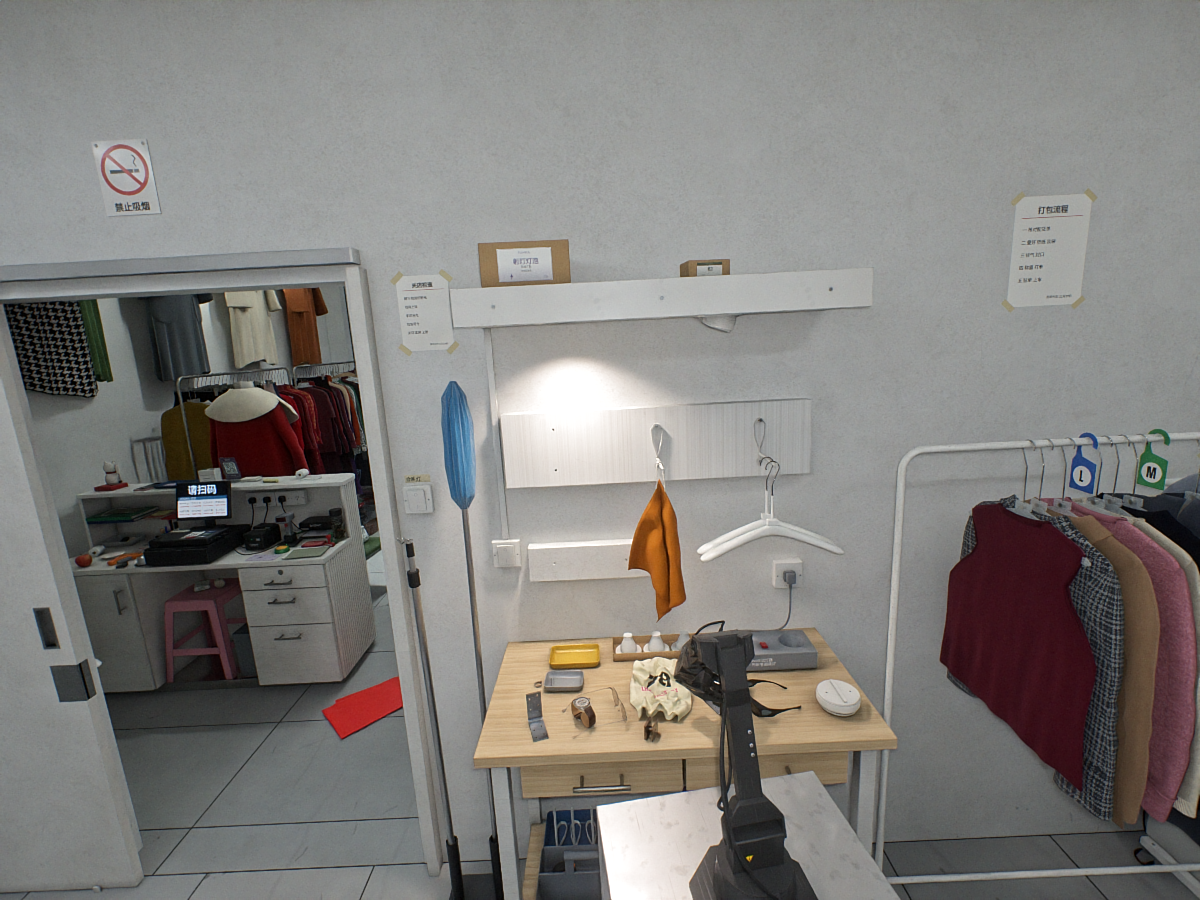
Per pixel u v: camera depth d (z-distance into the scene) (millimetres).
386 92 1453
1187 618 1140
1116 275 1552
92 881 1895
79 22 1418
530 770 1314
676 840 1041
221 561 2843
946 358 1596
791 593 1741
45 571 1668
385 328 1574
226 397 3234
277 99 1456
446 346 1584
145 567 2814
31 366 1763
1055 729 1269
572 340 1583
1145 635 1134
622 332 1579
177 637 3116
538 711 1396
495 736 1348
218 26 1421
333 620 2892
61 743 1786
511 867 1379
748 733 915
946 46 1436
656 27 1425
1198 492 1426
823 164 1492
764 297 1288
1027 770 1873
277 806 2217
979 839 1922
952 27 1427
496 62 1440
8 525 1638
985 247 1536
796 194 1507
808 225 1523
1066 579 1222
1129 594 1162
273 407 3251
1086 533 1260
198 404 3560
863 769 1325
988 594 1473
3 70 1440
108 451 3362
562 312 1293
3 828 1850
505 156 1485
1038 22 1426
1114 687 1165
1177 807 1212
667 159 1488
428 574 1724
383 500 1621
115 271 1492
